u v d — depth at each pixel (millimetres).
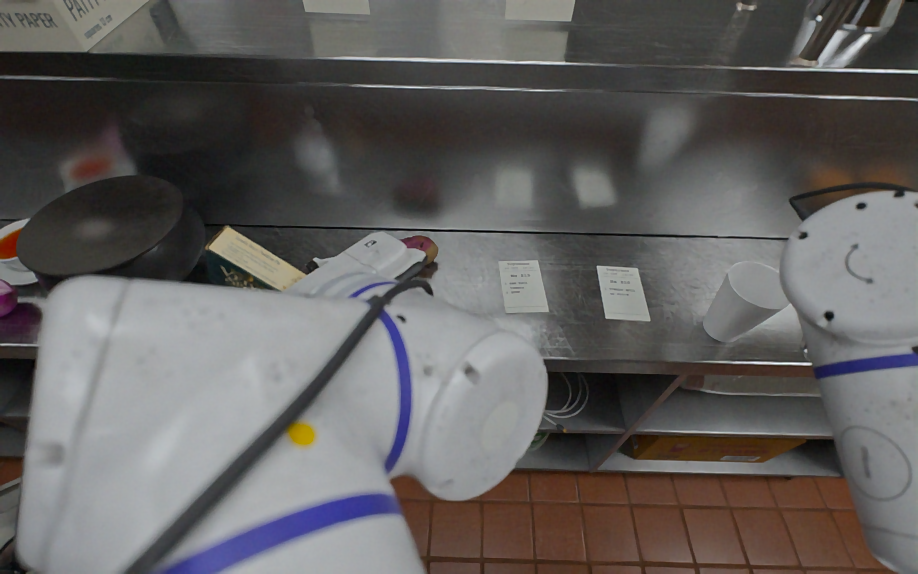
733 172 730
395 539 138
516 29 662
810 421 1027
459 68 601
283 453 133
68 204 671
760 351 686
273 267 432
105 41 614
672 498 1384
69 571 119
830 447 1312
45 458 118
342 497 133
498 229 848
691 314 730
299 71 609
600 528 1327
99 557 117
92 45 601
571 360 675
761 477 1429
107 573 114
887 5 656
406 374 197
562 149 701
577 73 603
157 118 671
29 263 593
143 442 125
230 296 170
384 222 839
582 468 1271
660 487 1404
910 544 241
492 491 1390
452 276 776
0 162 744
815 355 303
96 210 665
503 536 1310
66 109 662
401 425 193
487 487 241
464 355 213
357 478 143
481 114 656
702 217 813
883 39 659
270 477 126
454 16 692
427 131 680
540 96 631
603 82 613
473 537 1307
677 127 666
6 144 714
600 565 1266
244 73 612
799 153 699
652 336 701
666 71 599
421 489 1391
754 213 802
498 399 225
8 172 760
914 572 240
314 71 608
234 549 111
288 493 125
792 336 705
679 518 1348
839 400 282
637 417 946
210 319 152
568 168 731
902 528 245
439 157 718
